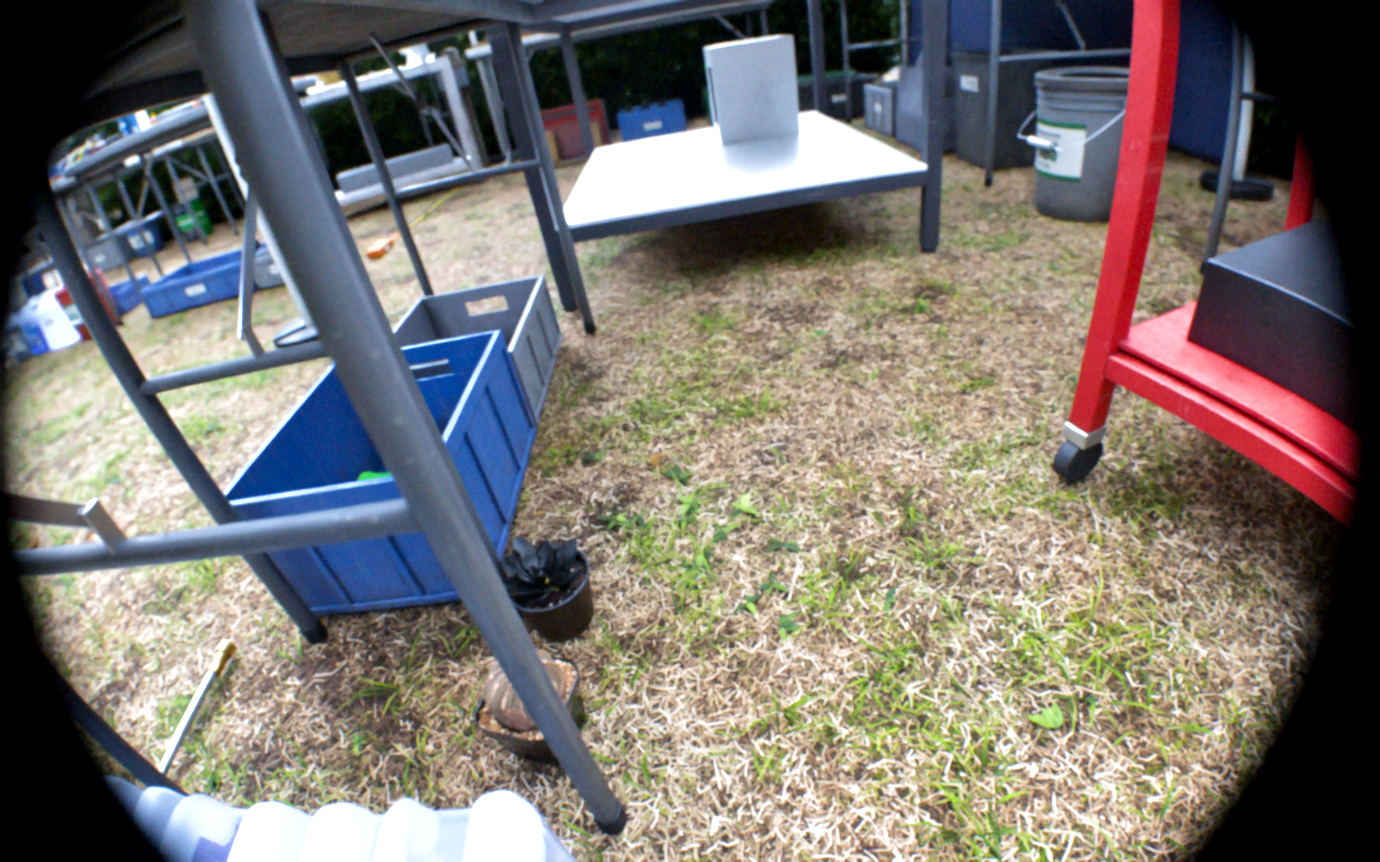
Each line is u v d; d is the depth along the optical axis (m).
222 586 0.876
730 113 1.962
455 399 1.024
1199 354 0.603
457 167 3.463
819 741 0.559
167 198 4.484
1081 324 1.109
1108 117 1.372
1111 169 1.446
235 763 0.609
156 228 4.261
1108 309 0.634
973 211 1.744
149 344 2.108
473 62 4.150
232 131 0.189
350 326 0.234
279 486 0.784
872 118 2.995
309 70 0.992
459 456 0.746
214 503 0.613
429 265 2.197
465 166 3.479
